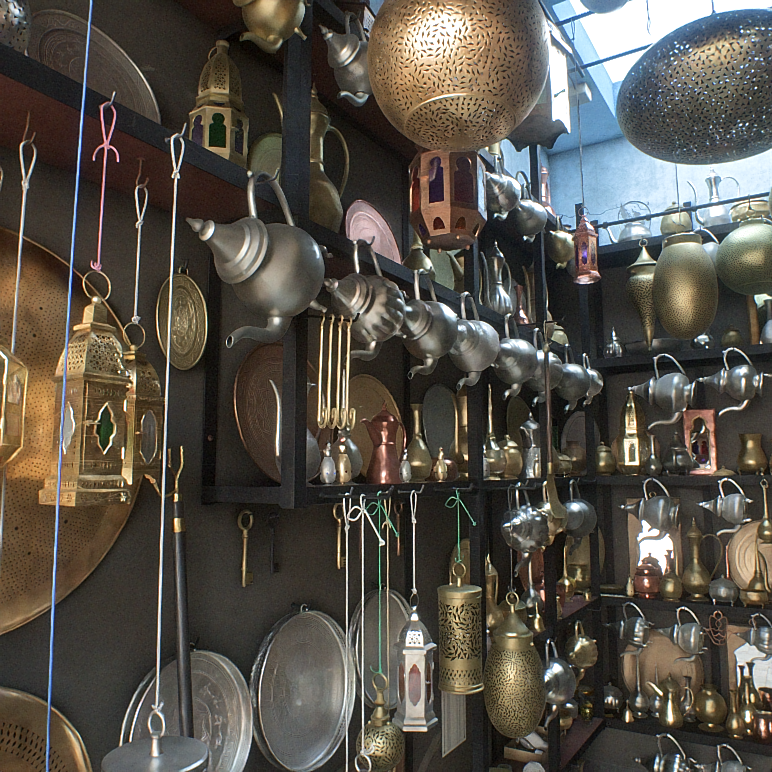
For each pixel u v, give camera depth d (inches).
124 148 36.45
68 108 32.26
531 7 31.70
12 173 36.38
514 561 93.00
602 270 113.02
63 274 37.56
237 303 50.65
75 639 37.54
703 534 100.25
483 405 87.83
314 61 55.16
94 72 40.19
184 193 42.56
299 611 53.54
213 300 48.32
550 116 61.82
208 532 46.56
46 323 35.83
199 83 44.27
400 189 73.28
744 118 51.35
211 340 47.88
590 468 101.58
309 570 55.50
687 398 93.19
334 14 49.60
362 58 48.62
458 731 75.32
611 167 114.00
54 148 36.30
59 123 33.66
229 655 47.30
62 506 36.01
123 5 43.45
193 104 48.21
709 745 88.77
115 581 40.04
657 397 94.82
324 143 61.76
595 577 99.41
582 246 75.11
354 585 60.69
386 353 68.30
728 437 99.82
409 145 69.82
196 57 48.76
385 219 69.32
